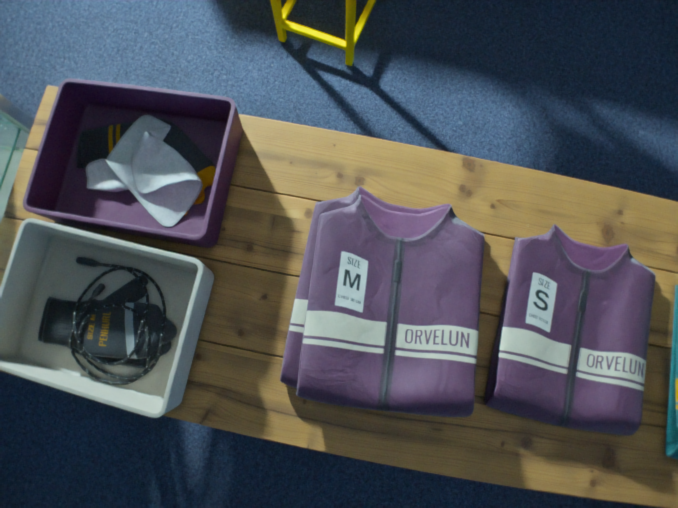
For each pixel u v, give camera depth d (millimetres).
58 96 845
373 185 907
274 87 1796
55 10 1877
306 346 795
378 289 833
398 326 817
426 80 1798
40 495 1526
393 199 902
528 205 898
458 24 1844
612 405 783
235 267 880
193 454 1554
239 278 876
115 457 1552
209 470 1545
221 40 1836
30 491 1528
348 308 819
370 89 1791
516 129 1760
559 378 813
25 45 1848
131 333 829
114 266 863
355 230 849
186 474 1542
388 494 1528
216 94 1792
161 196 892
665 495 797
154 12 1865
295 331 829
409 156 917
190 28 1848
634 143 1749
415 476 1538
